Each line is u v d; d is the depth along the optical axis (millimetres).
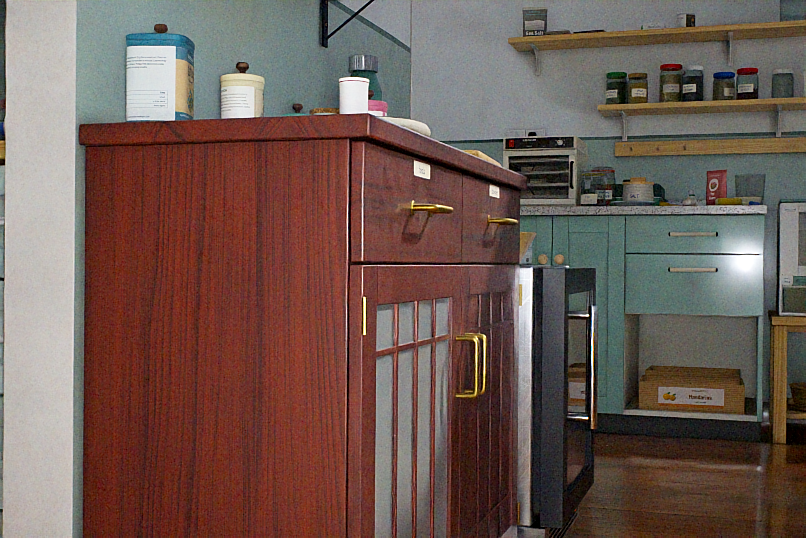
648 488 2979
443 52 4689
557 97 4530
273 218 1256
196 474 1289
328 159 1234
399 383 1377
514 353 2036
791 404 4020
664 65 4270
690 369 4306
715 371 4274
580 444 2473
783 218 3803
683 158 4365
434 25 4702
